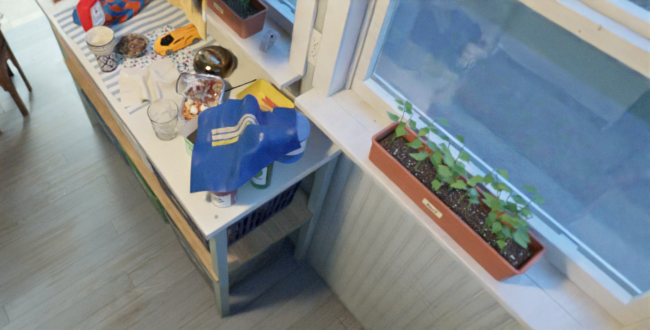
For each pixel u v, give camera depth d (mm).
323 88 1272
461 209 1015
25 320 1942
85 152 2428
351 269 1721
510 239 974
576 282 972
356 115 1248
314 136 1360
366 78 1240
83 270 2062
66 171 2362
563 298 963
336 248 1743
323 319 1926
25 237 2157
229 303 1969
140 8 1685
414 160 1090
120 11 1667
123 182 2320
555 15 751
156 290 2006
